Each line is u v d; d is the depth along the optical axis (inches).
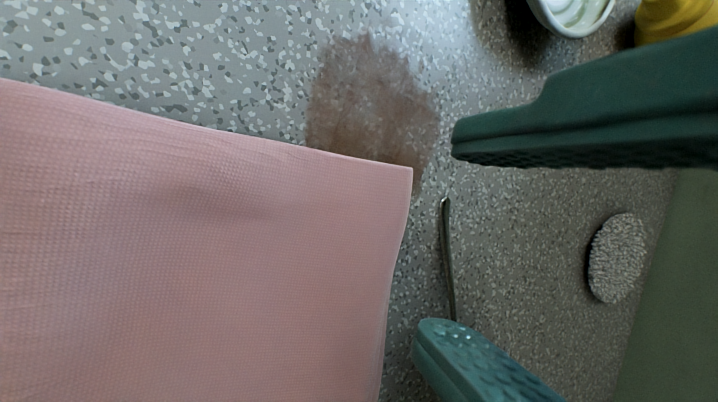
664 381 12.50
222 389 5.48
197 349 5.20
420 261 7.61
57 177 3.78
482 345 3.04
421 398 8.18
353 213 6.19
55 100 3.87
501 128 2.49
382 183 6.47
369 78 6.28
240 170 4.90
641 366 13.15
